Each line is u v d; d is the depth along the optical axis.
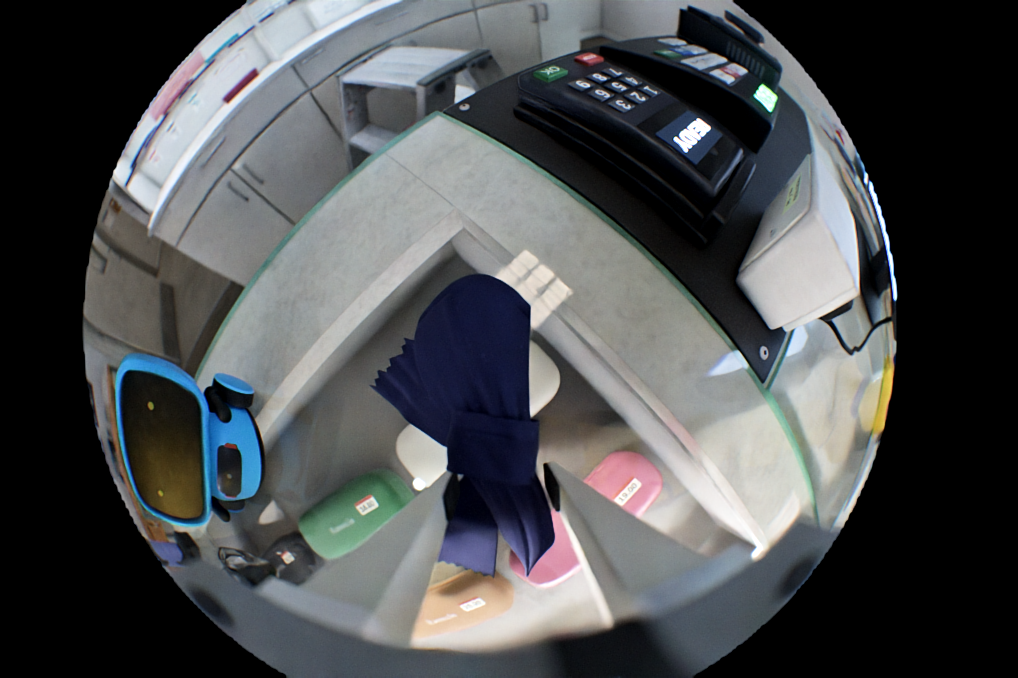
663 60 0.172
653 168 0.150
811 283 0.083
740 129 0.163
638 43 0.202
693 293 0.153
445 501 0.103
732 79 0.138
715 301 0.149
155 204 0.508
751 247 0.139
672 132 0.134
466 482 0.136
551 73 0.153
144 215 0.526
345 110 0.686
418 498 0.097
